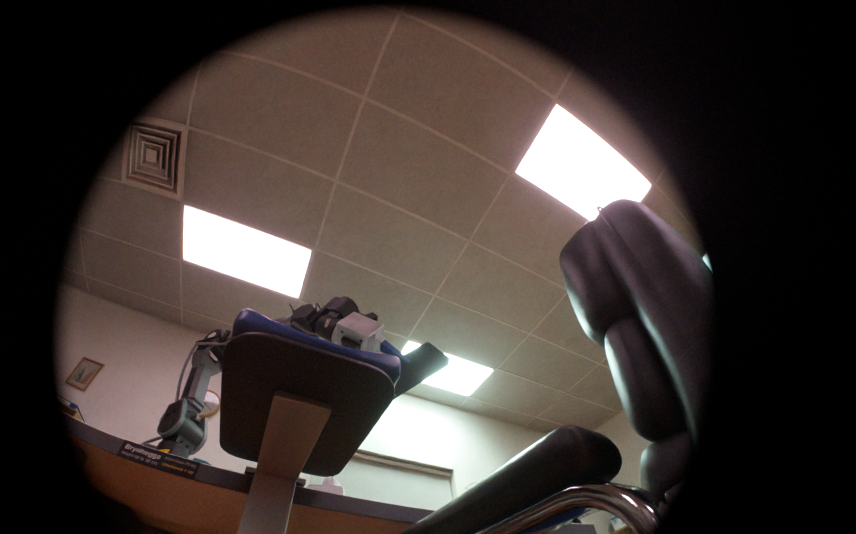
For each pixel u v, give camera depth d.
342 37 1.586
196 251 2.567
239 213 2.357
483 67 1.686
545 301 2.888
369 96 1.830
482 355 3.386
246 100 1.820
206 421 0.622
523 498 0.220
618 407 4.072
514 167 2.101
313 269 2.699
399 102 1.853
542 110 1.833
